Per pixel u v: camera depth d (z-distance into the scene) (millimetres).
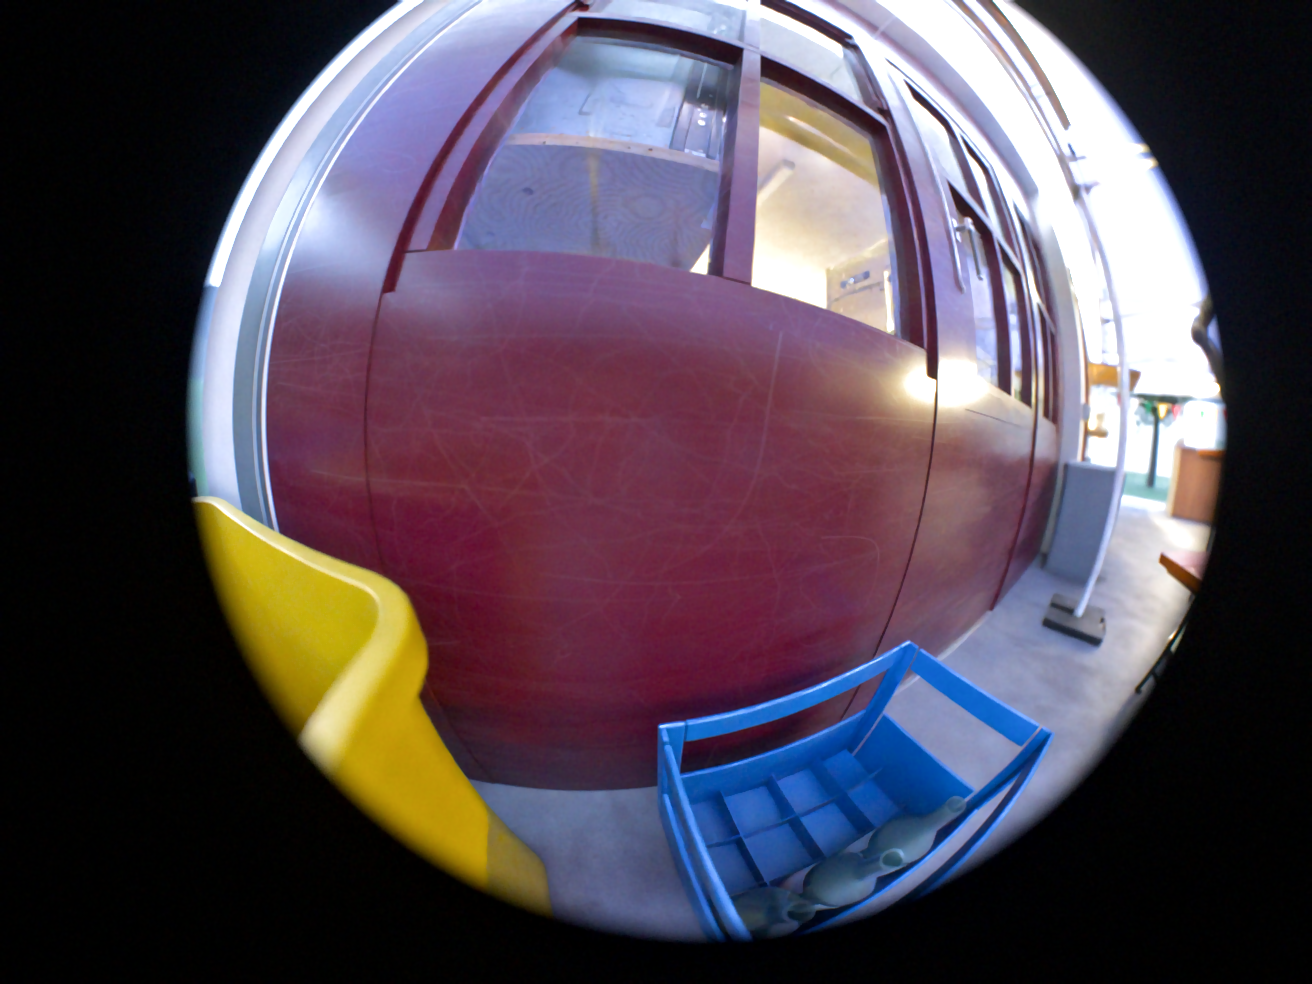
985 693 174
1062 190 528
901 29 371
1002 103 372
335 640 65
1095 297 974
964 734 266
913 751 216
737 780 252
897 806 160
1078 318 1036
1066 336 968
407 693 56
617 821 182
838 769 288
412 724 57
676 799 128
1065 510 792
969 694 194
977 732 253
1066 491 805
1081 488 718
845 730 313
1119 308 345
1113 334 1253
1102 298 915
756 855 124
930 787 144
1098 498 608
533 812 151
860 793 217
